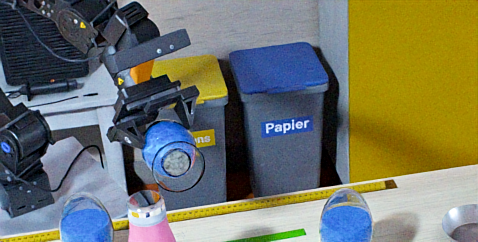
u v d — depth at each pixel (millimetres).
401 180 1694
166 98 1428
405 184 1682
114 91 2752
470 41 2850
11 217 1772
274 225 1601
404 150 3023
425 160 3060
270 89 2853
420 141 3016
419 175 1704
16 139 1688
